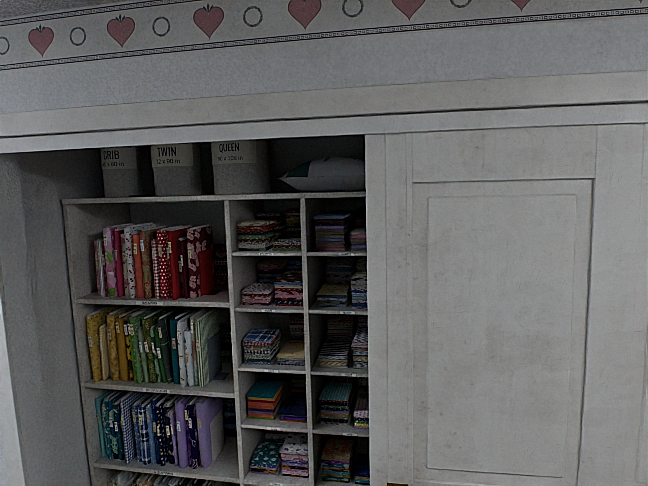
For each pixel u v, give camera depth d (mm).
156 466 1765
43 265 1601
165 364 1727
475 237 1097
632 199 1020
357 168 1526
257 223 1583
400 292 1144
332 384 1720
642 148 1004
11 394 1379
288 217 1755
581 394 1102
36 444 1465
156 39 1169
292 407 1688
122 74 1199
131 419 1810
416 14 1047
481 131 1063
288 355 1622
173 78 1174
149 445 1781
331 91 1091
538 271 1080
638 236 1027
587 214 1050
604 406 1086
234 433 1962
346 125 1110
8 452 1410
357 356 1581
